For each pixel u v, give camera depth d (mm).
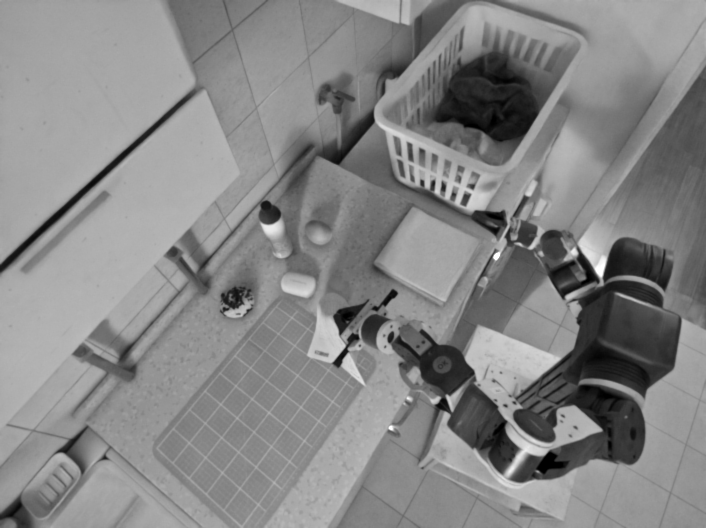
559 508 1261
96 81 373
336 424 993
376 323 771
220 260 1183
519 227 1025
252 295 1129
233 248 1209
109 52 371
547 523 1644
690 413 1799
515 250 2190
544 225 2048
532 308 2046
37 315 432
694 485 1676
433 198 1317
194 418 1010
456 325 1805
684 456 1725
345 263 1182
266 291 1154
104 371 1024
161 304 1089
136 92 411
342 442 975
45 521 959
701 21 1117
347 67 1303
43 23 318
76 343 493
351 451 966
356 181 1307
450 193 1242
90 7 341
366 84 1453
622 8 1200
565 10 1289
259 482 942
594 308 797
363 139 1448
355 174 1320
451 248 1166
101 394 1022
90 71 365
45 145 362
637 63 1287
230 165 577
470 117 1346
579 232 1934
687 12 1120
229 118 985
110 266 484
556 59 1419
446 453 1345
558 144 1665
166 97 442
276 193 1263
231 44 888
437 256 1158
